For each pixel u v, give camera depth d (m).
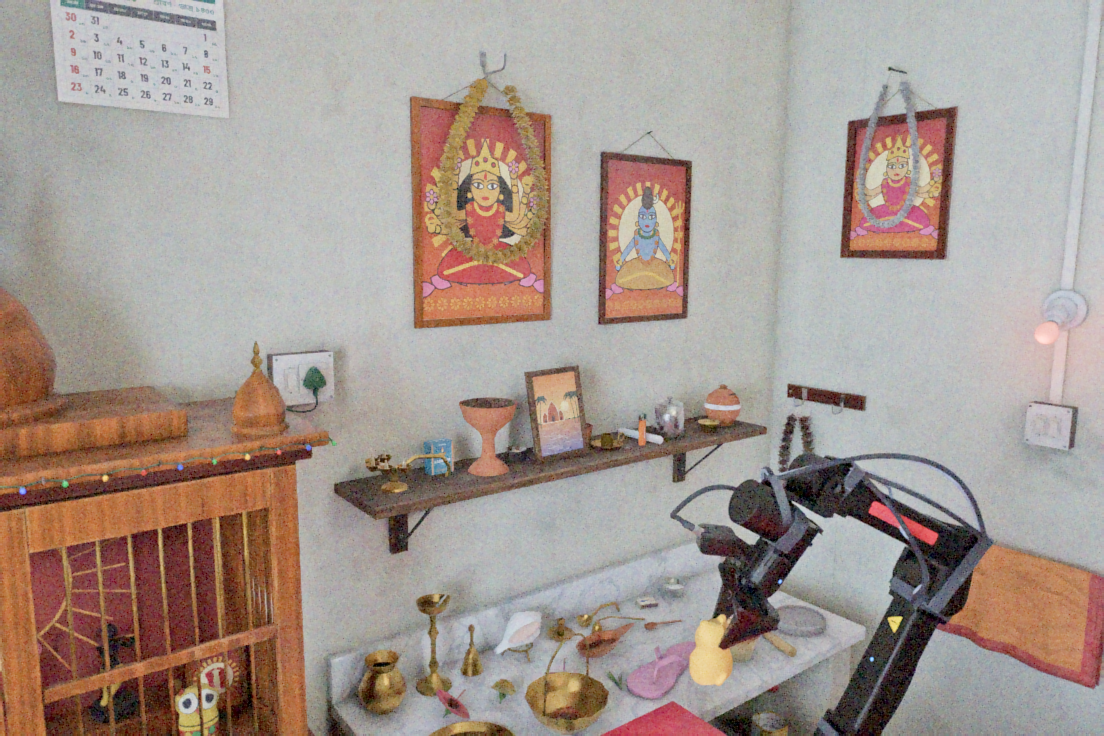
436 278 1.686
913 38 2.027
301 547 1.582
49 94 1.236
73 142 1.263
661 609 2.078
